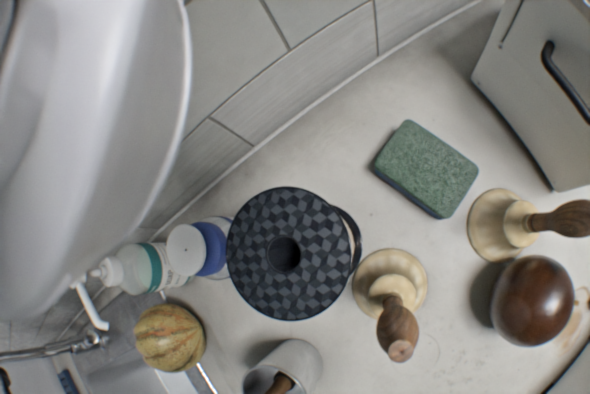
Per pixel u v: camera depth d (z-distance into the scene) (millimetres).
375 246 262
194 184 306
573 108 125
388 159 239
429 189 224
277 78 232
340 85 296
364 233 267
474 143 245
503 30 150
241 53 182
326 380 251
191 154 254
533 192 217
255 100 242
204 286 314
